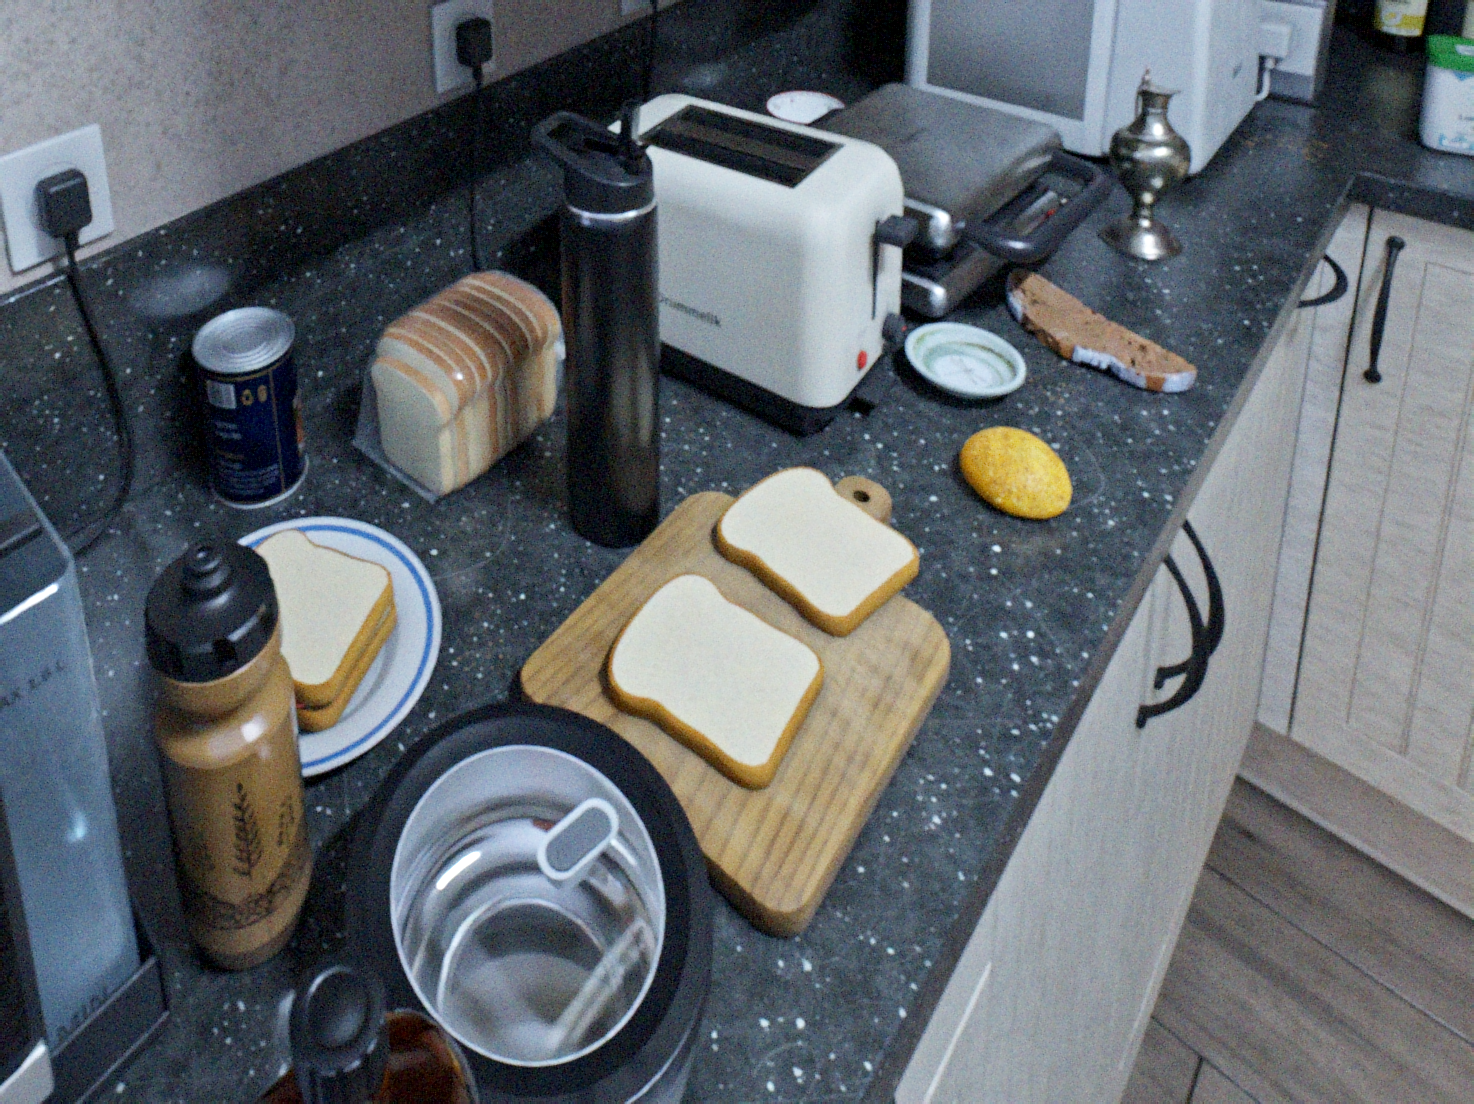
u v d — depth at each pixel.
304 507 0.858
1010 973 0.728
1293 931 1.382
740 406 0.931
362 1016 0.337
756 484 0.798
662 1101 0.457
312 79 0.964
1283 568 1.399
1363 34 1.617
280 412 0.854
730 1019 0.519
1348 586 1.349
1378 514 1.310
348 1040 0.332
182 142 0.883
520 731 0.581
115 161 0.844
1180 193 1.214
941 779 0.617
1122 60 1.241
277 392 0.848
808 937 0.548
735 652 0.666
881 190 0.890
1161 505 0.793
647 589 0.733
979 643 0.696
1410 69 1.487
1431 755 1.323
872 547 0.734
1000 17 1.336
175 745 0.520
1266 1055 1.270
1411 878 1.427
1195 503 0.960
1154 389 0.904
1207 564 0.887
